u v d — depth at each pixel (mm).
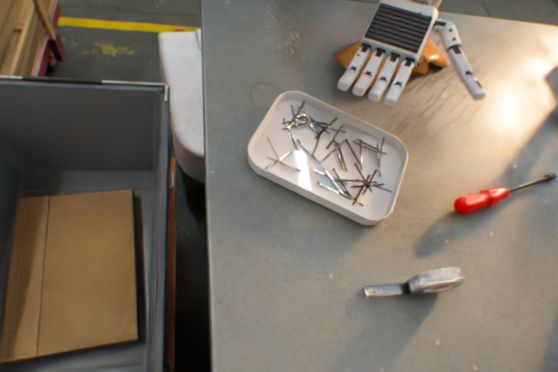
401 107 583
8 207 821
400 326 411
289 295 403
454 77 647
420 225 482
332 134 519
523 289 466
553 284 478
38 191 872
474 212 510
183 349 1131
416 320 418
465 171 544
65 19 1686
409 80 619
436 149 554
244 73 551
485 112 618
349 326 400
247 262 412
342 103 561
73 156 877
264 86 546
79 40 1643
